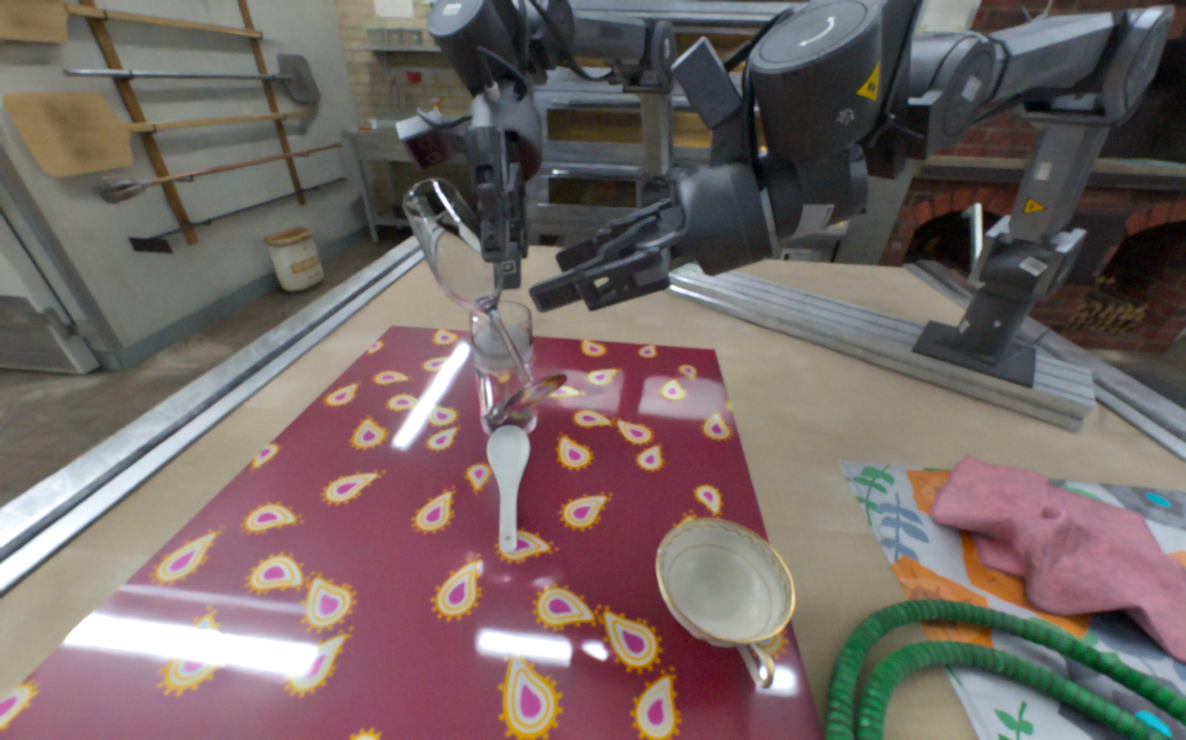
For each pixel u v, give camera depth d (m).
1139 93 0.401
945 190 2.321
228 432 0.533
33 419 1.888
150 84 2.226
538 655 0.333
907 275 1.060
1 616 0.348
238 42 2.691
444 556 0.400
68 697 0.303
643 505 0.455
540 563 0.397
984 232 2.595
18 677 0.314
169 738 0.286
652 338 0.761
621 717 0.302
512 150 0.420
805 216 0.276
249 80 2.787
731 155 0.280
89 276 2.037
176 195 2.378
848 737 0.285
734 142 0.276
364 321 0.784
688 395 0.619
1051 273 0.549
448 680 0.318
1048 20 0.362
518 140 0.412
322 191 3.522
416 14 3.464
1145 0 1.874
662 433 0.550
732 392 0.633
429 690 0.312
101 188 1.979
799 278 1.023
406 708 0.303
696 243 0.289
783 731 0.298
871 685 0.313
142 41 2.176
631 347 0.727
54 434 1.815
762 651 0.290
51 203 1.883
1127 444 0.561
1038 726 0.306
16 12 1.706
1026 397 0.605
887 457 0.529
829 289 0.971
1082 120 0.428
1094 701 0.306
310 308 0.785
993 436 0.567
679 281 0.894
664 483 0.481
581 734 0.294
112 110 2.041
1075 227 2.329
